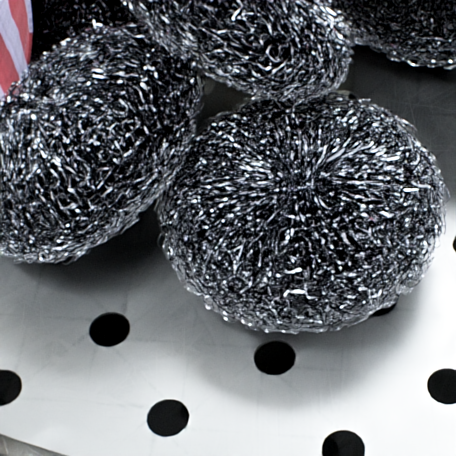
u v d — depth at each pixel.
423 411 0.372
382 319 0.392
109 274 0.408
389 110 0.443
